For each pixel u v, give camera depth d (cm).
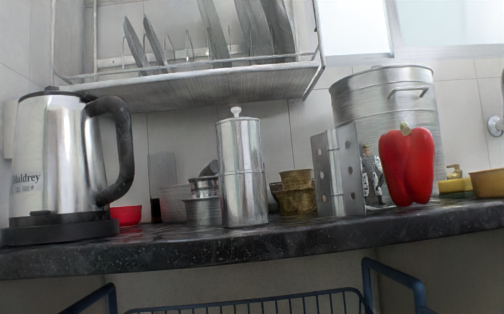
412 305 77.9
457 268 59.5
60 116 49.4
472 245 55.0
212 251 38.8
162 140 101.4
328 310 98.3
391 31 112.0
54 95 49.7
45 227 44.9
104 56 103.6
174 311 97.3
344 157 44.9
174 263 38.5
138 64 82.4
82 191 49.3
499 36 114.1
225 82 82.3
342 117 78.8
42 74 78.3
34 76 74.8
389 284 90.9
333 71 104.7
